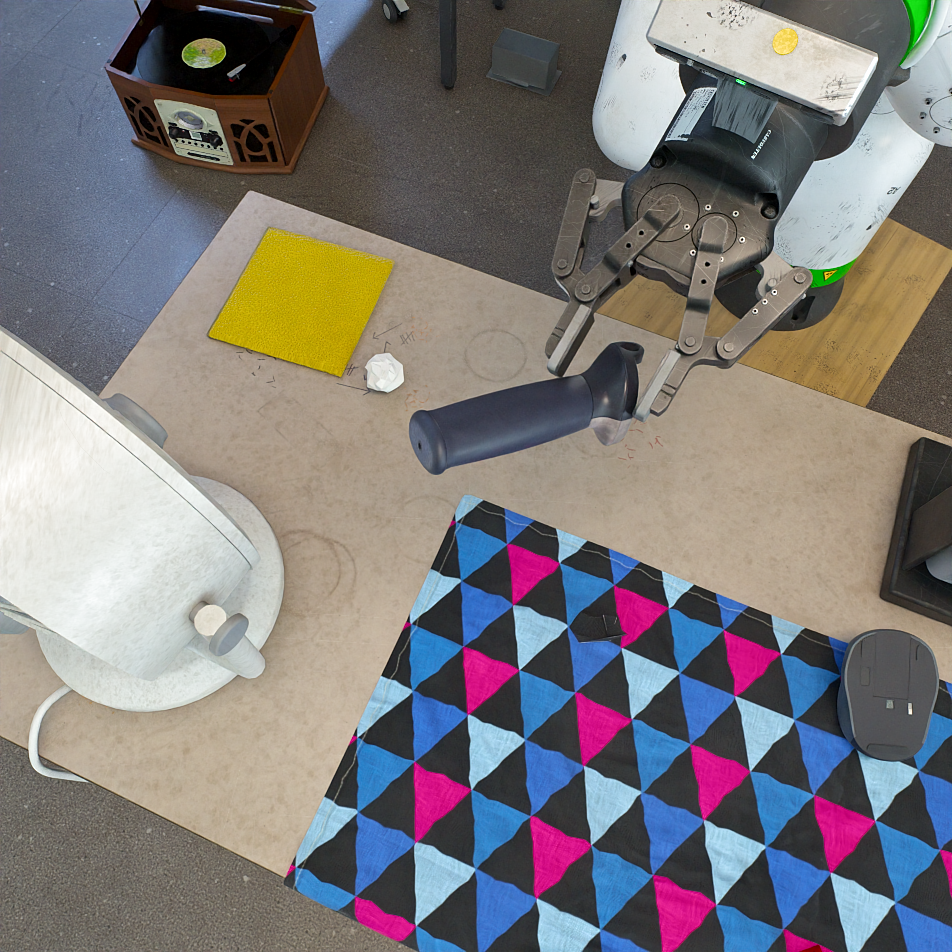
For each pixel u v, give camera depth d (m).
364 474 0.736
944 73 0.448
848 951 0.580
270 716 0.643
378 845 0.604
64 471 0.393
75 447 0.397
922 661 0.618
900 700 0.620
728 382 0.787
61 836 1.248
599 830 0.611
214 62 1.753
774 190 0.380
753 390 0.783
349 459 0.742
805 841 0.611
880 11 0.359
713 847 0.608
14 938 1.189
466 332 0.806
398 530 0.713
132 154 1.862
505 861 0.601
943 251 0.934
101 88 1.952
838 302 0.899
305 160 1.865
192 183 1.828
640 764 0.632
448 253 1.757
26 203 1.792
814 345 0.873
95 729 0.636
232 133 1.744
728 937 0.583
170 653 0.477
